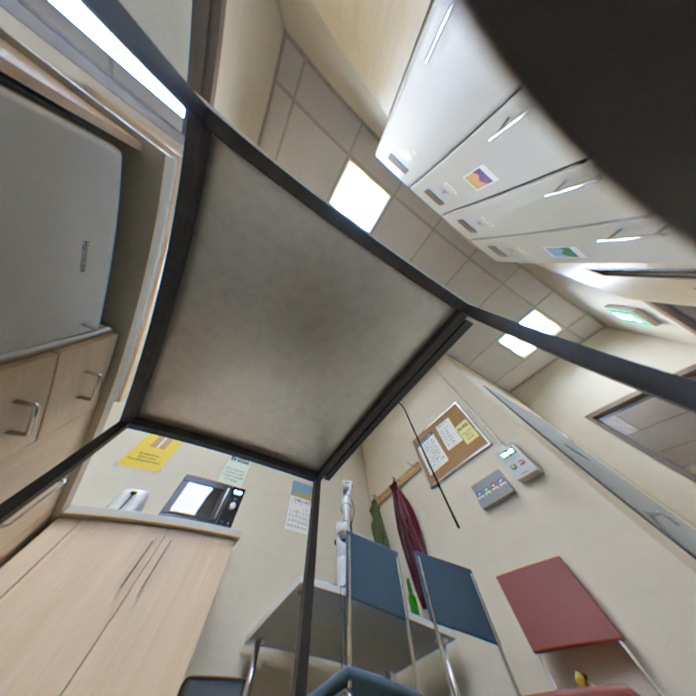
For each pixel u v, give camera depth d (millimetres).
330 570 2025
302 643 658
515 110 674
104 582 1131
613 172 61
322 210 541
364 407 874
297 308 682
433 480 2143
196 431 907
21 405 669
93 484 1705
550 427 2534
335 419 900
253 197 554
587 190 766
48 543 1148
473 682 1501
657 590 1167
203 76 1400
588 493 1382
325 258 618
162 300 634
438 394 2615
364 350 755
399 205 2308
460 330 701
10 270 491
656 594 1166
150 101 2008
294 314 690
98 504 1648
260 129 2035
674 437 3816
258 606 1663
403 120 946
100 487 1707
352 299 672
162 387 805
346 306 682
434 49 676
